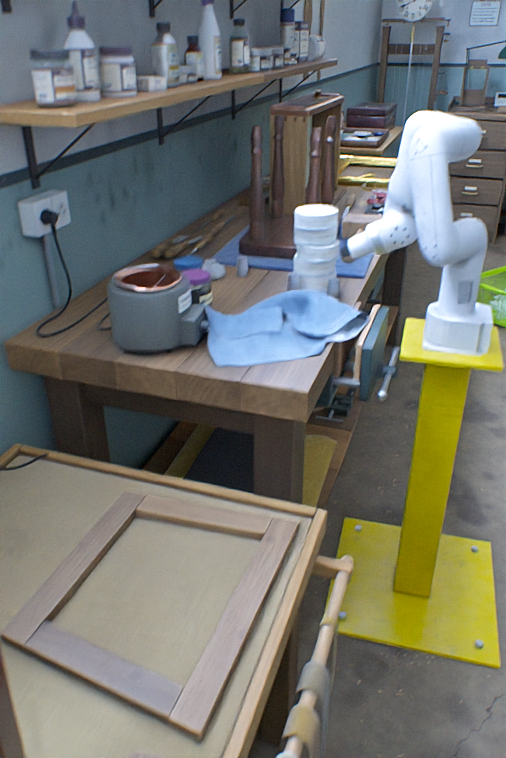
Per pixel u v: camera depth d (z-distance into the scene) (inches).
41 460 53.61
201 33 67.60
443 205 48.97
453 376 57.92
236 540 45.19
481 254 53.34
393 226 57.34
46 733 32.94
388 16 191.03
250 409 46.98
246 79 71.68
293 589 40.74
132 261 69.68
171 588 41.36
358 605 70.22
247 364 48.24
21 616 38.47
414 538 67.74
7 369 53.55
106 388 55.96
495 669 63.81
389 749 56.80
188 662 36.55
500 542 79.42
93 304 58.90
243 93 95.03
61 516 47.47
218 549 44.42
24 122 44.34
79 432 58.05
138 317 47.86
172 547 44.60
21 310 54.10
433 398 59.48
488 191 180.62
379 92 190.82
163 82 56.53
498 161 176.32
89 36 57.36
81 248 61.12
